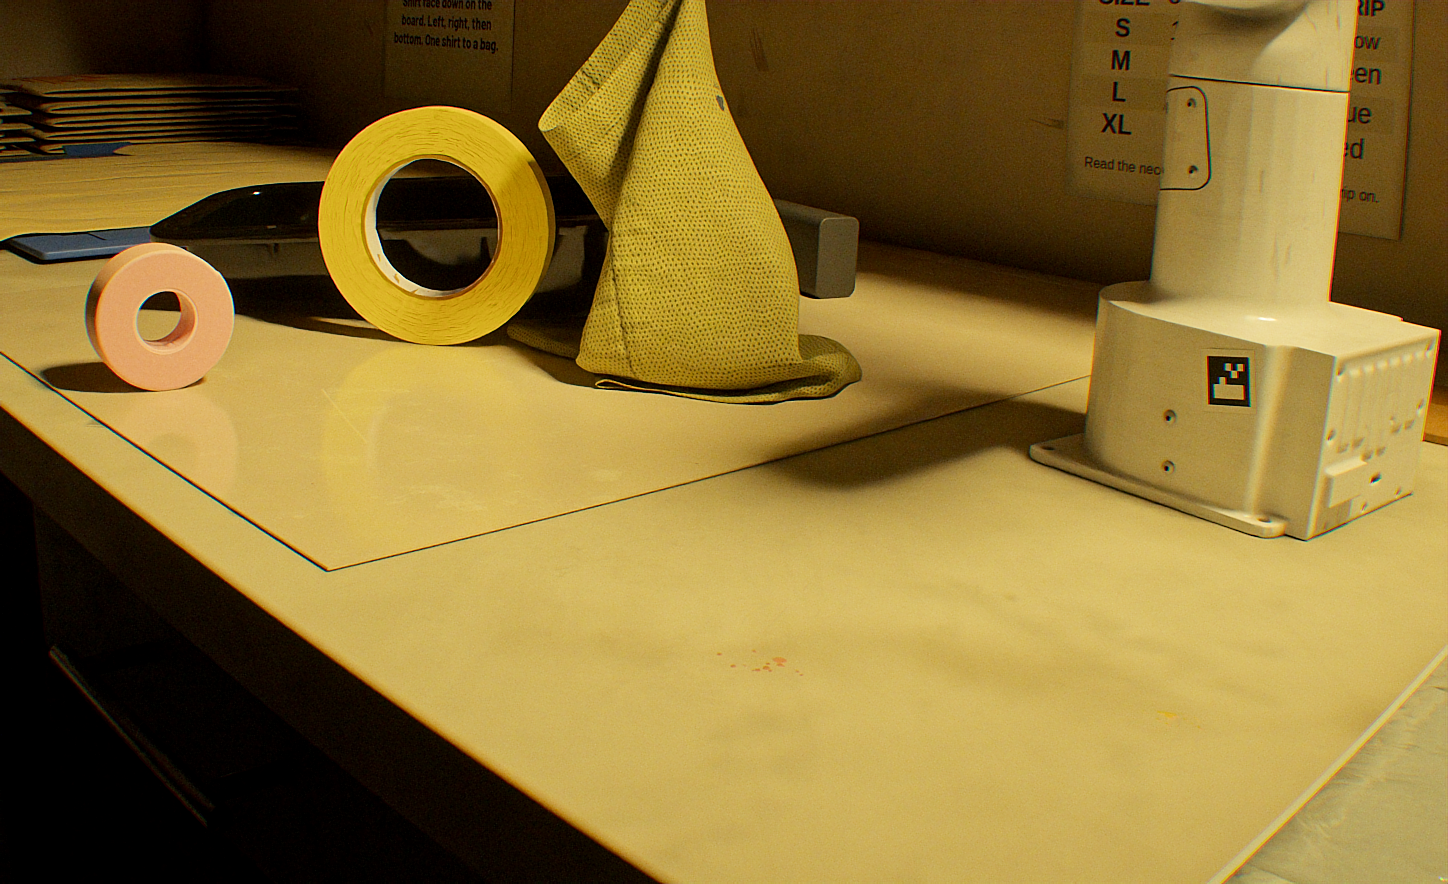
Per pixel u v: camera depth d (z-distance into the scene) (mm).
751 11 1328
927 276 1061
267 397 664
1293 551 502
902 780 343
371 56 1844
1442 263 863
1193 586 470
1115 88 1046
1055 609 451
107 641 674
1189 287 565
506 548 493
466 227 791
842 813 327
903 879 299
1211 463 537
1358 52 893
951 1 1155
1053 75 1089
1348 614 442
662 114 692
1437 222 863
